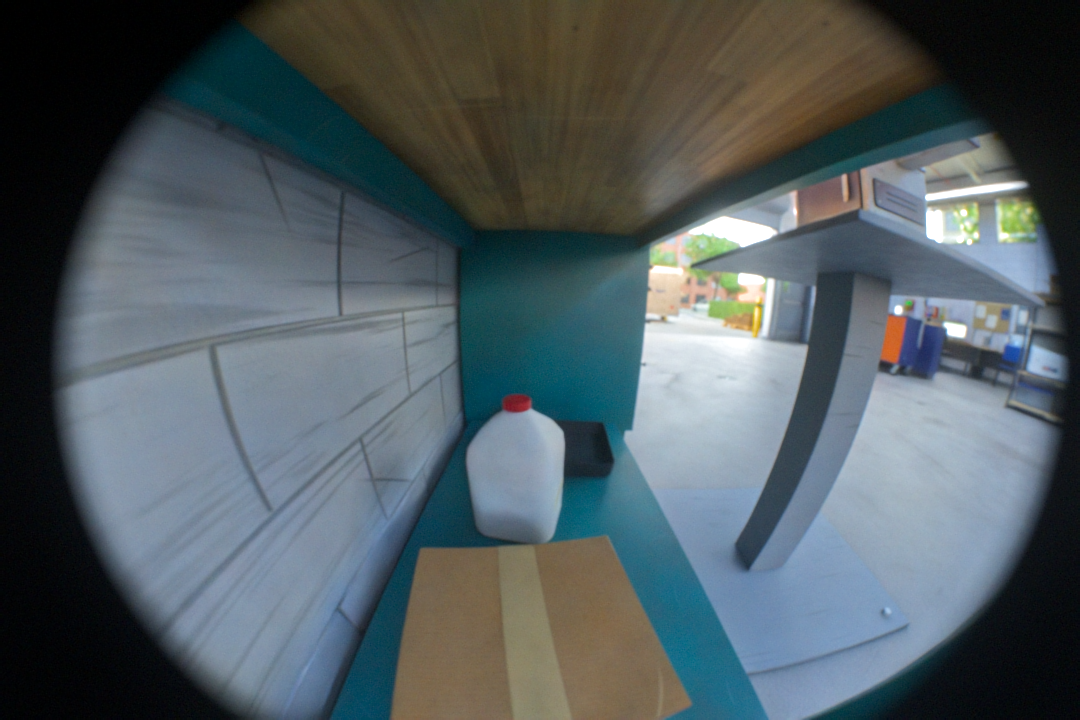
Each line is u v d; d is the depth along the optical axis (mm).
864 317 332
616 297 915
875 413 1406
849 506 645
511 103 221
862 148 144
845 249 231
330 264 303
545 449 435
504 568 305
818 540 535
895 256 195
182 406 120
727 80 151
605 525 528
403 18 90
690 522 687
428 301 667
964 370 2793
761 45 100
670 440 1206
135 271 74
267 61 77
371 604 323
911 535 439
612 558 327
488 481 436
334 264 311
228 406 168
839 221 170
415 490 580
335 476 318
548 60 156
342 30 84
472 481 446
